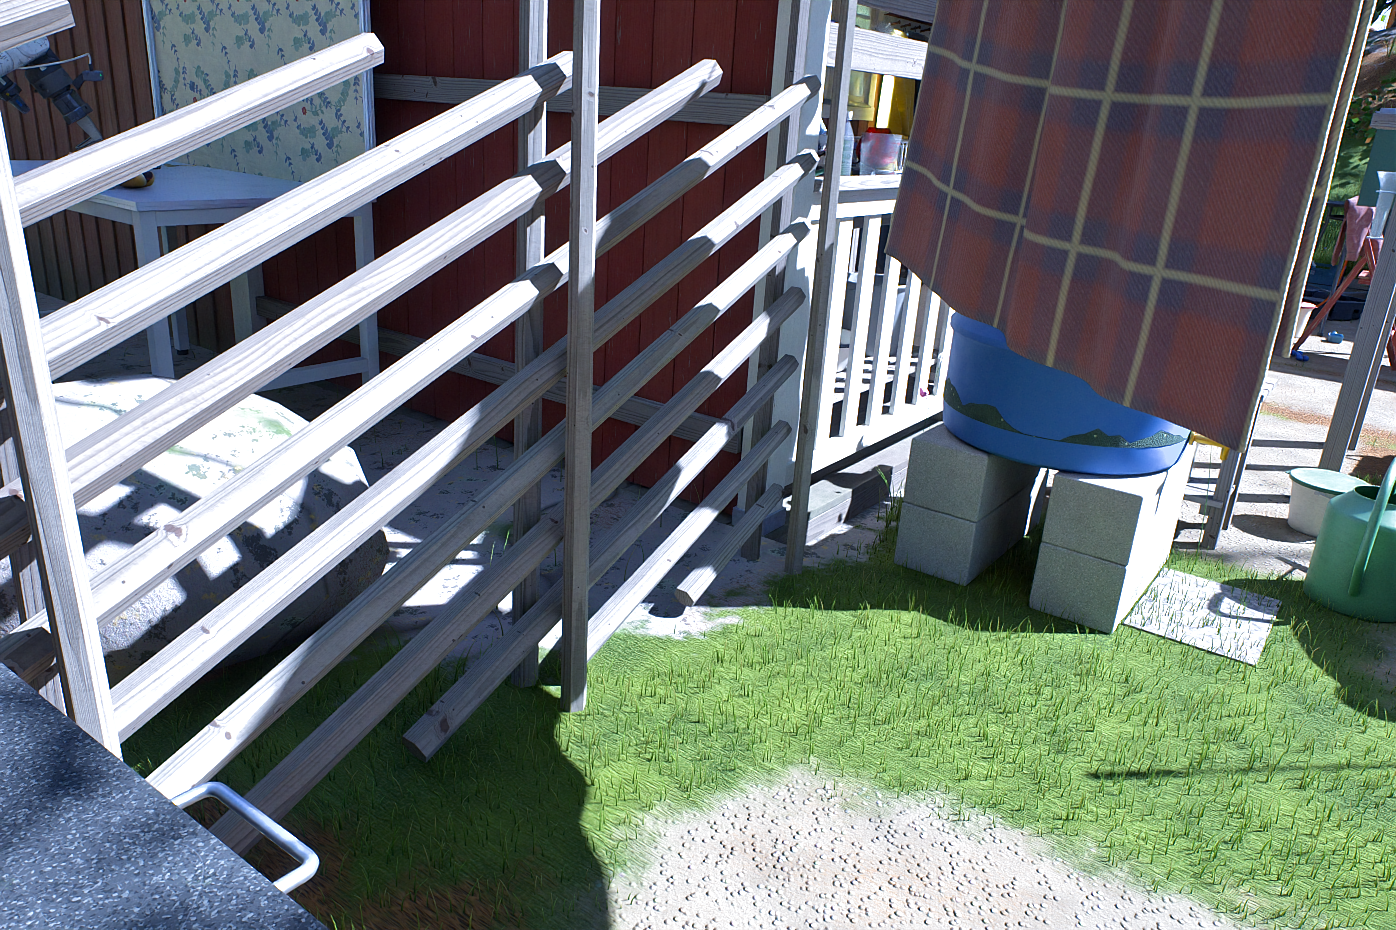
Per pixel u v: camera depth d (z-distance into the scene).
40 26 0.939
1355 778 1.765
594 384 2.879
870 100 7.132
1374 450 3.717
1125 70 1.317
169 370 2.686
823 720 1.830
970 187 1.668
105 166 1.012
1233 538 2.800
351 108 3.022
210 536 1.202
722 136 1.872
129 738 1.654
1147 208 1.253
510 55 2.771
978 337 2.243
